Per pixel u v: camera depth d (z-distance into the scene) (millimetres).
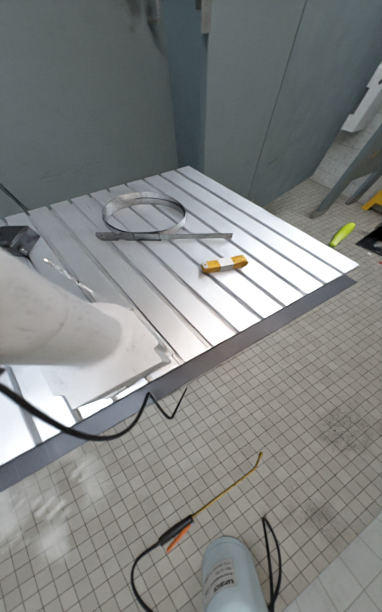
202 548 652
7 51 324
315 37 500
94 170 546
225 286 335
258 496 716
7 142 399
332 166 1595
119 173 599
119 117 494
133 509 698
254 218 428
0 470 214
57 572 626
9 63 334
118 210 437
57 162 478
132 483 734
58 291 117
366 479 740
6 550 649
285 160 880
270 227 410
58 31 343
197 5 371
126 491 722
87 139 484
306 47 505
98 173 559
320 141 978
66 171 504
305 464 762
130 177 633
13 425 232
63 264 368
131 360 199
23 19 313
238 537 665
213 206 444
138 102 498
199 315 305
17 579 619
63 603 596
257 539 662
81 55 380
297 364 954
